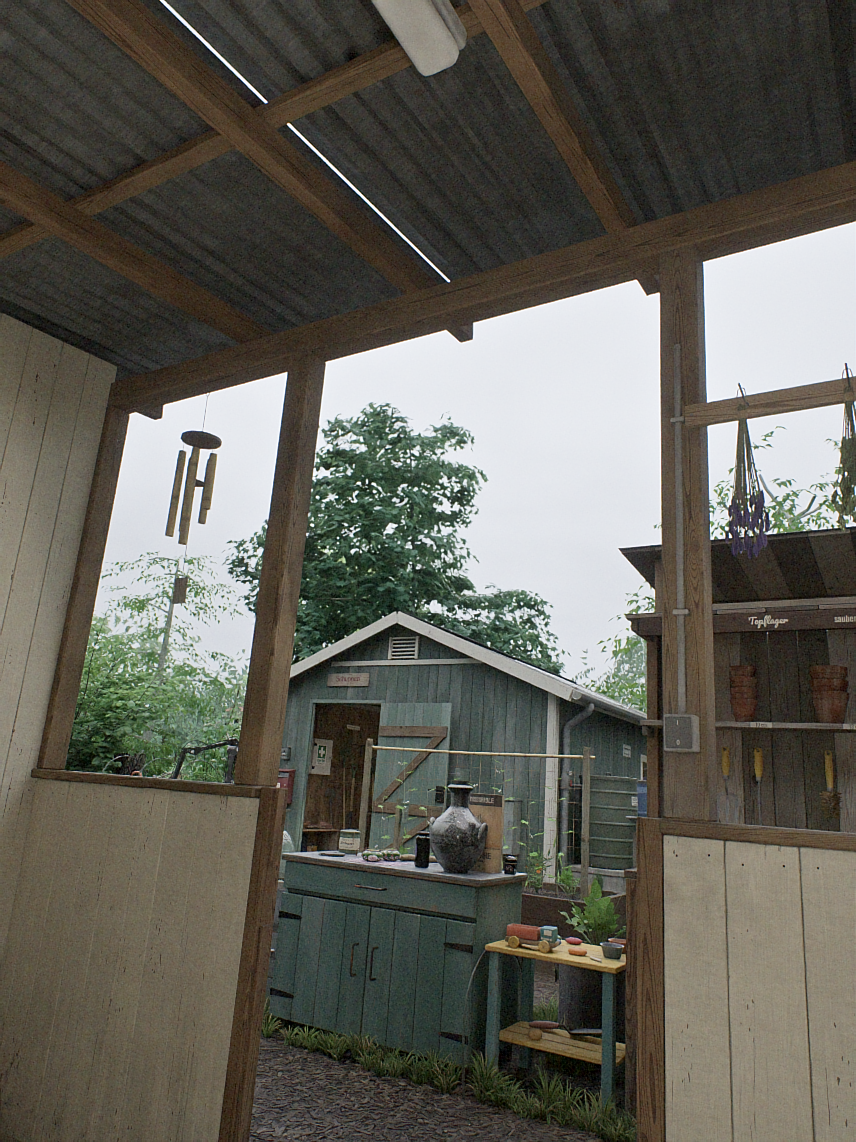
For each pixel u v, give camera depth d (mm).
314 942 3507
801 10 1568
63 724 2759
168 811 2351
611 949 3041
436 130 1891
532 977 3368
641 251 2010
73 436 2917
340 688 9457
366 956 3364
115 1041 2224
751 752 3082
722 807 3083
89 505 2936
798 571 3566
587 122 1865
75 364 2947
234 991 2065
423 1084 3006
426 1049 3124
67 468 2884
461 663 8691
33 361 2802
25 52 1708
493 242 2318
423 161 1993
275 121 1828
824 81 1727
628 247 2033
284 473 2456
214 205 2186
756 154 1959
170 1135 2049
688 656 1686
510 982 3386
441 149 1952
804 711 3026
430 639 8995
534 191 2115
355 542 14303
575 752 8417
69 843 2533
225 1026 2051
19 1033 2423
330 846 10161
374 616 15092
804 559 3426
